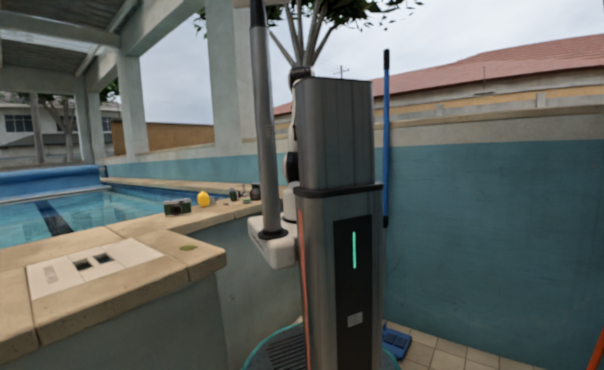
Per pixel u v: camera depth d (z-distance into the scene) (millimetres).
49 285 481
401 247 1422
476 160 1139
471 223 1188
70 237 821
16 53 3719
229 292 1167
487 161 1112
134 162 3769
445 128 1199
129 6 2871
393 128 1356
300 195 592
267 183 662
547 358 1047
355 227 606
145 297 496
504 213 1099
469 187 1173
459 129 1163
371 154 624
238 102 2086
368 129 612
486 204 1139
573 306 972
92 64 4636
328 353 622
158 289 518
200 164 2583
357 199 602
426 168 1281
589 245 920
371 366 686
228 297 1163
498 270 1141
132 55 3553
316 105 552
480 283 1196
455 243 1245
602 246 893
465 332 1267
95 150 5270
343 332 629
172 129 6782
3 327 336
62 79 4822
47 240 793
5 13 2446
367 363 678
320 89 550
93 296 439
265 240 684
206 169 2527
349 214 597
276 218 680
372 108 613
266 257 680
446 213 1253
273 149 658
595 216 898
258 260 1313
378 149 1422
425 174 1288
